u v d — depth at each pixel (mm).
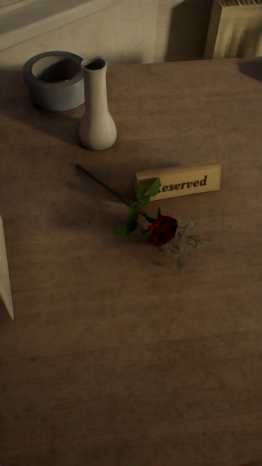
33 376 450
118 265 536
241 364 464
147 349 471
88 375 452
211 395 444
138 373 455
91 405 434
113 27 1039
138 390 444
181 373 456
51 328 483
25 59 921
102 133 637
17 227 567
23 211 584
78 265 534
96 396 440
